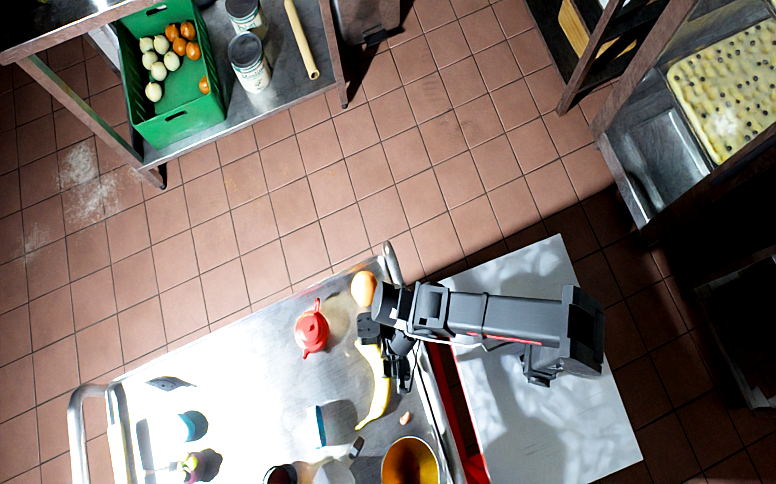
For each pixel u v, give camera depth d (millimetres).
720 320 1830
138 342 1910
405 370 845
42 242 2053
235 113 1959
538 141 2082
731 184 1325
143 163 1911
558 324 601
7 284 2005
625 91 1659
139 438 998
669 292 1871
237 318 1918
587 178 2022
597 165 2038
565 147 2069
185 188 2095
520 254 1074
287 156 2118
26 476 1784
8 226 2082
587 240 1945
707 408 1743
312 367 1023
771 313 1430
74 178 2135
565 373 996
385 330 830
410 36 2271
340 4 1979
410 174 2065
